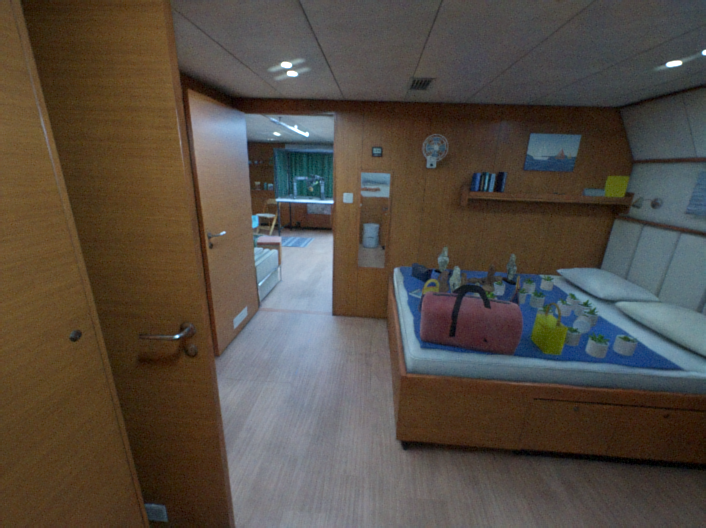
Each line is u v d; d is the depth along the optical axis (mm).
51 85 754
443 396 1531
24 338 634
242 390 2074
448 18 1143
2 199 584
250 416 1862
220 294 2383
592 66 1579
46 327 676
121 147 788
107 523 868
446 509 1388
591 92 2059
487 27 1202
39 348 664
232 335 2631
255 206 7596
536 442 1579
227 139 2365
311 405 1966
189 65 1807
